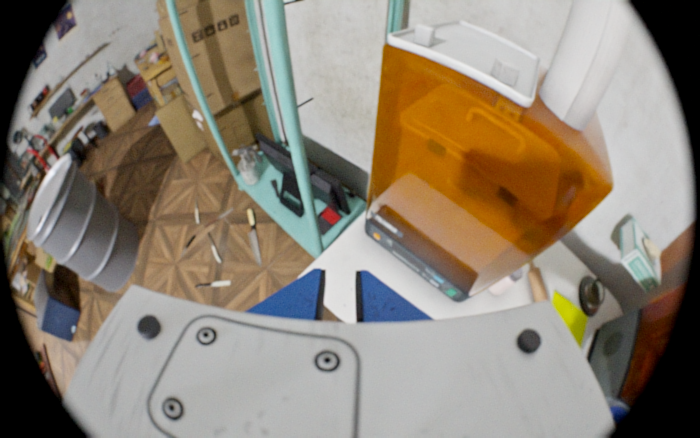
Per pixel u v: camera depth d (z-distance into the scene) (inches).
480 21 16.84
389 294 3.35
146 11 68.47
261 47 41.19
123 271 44.62
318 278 3.64
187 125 60.45
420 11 20.42
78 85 57.55
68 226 25.66
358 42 29.47
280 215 52.65
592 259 21.27
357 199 54.95
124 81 87.01
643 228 12.08
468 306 20.37
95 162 74.85
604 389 7.52
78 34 36.92
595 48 3.81
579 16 3.65
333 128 48.37
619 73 8.29
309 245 48.93
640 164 10.41
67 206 25.22
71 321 31.11
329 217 51.81
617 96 9.87
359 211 53.28
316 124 51.61
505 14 14.32
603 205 17.04
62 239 24.05
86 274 33.25
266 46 43.35
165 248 52.77
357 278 3.73
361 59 31.52
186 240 54.39
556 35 11.82
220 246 53.93
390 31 21.81
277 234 56.05
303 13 30.90
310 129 54.71
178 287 47.42
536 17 12.11
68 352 26.21
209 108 41.64
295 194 49.86
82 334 32.83
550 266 21.87
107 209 41.03
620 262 16.74
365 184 54.09
